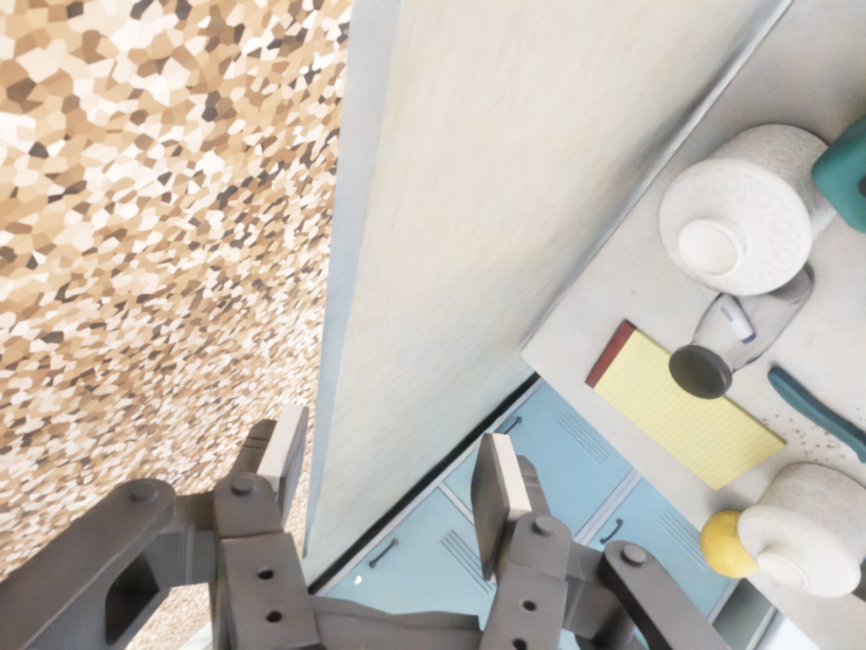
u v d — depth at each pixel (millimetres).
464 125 202
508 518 141
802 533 588
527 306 671
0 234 74
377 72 109
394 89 155
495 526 145
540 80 221
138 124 77
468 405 1102
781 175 428
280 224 120
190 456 180
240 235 113
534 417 2061
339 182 128
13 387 98
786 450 662
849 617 745
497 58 184
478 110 201
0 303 83
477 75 183
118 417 131
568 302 781
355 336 288
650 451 841
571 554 135
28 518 135
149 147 81
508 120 227
